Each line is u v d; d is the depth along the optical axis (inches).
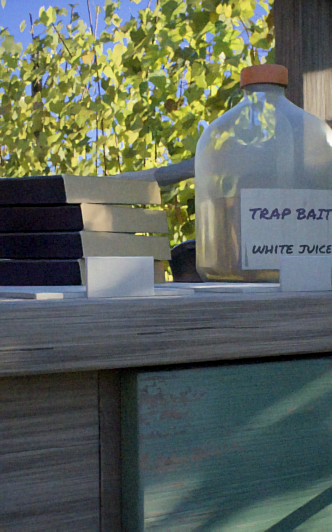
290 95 44.17
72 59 131.26
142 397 16.86
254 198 28.51
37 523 16.70
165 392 17.13
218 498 17.77
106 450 17.48
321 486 19.20
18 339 15.29
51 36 140.49
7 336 15.19
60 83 128.66
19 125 154.53
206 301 17.38
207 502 17.62
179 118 103.92
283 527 18.64
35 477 16.68
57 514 16.92
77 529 17.14
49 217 26.08
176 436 17.25
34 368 15.44
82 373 17.22
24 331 15.35
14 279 27.15
